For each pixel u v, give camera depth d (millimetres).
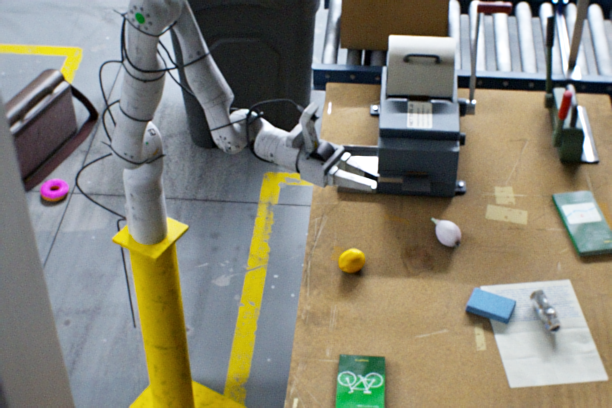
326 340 2391
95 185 4159
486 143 2910
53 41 4923
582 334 2394
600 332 2399
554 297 2479
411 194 2750
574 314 2439
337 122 2988
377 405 2235
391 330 2411
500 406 2249
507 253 2591
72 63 4785
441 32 3224
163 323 2869
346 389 2267
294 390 2287
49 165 4248
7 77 4712
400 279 2530
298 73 4013
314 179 2224
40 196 4114
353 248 2610
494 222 2674
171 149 4320
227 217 4012
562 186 2773
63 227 3982
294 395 2277
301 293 2500
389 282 2523
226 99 2280
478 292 2466
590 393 2272
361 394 2257
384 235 2643
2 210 310
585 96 3065
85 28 5002
